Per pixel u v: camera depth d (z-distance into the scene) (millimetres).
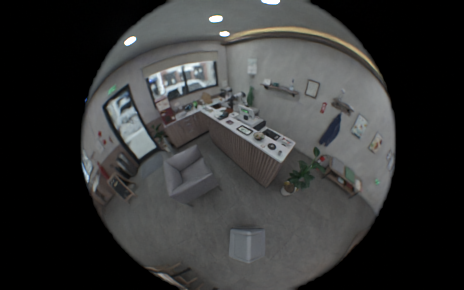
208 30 1021
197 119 2461
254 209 1419
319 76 1110
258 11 418
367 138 718
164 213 1222
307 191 1536
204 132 2932
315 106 1489
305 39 795
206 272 470
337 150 1441
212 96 2848
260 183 1758
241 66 2221
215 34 1306
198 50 1687
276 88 1761
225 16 575
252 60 1889
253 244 537
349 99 847
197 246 884
